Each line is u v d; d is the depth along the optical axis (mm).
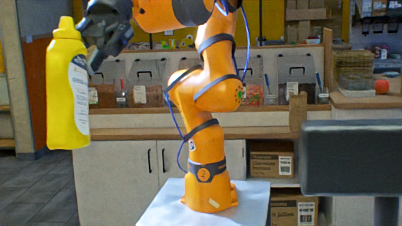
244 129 2540
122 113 2654
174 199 1427
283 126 2565
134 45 4942
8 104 4538
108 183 2628
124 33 737
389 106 2349
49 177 3998
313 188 418
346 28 5171
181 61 2862
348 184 414
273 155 2603
